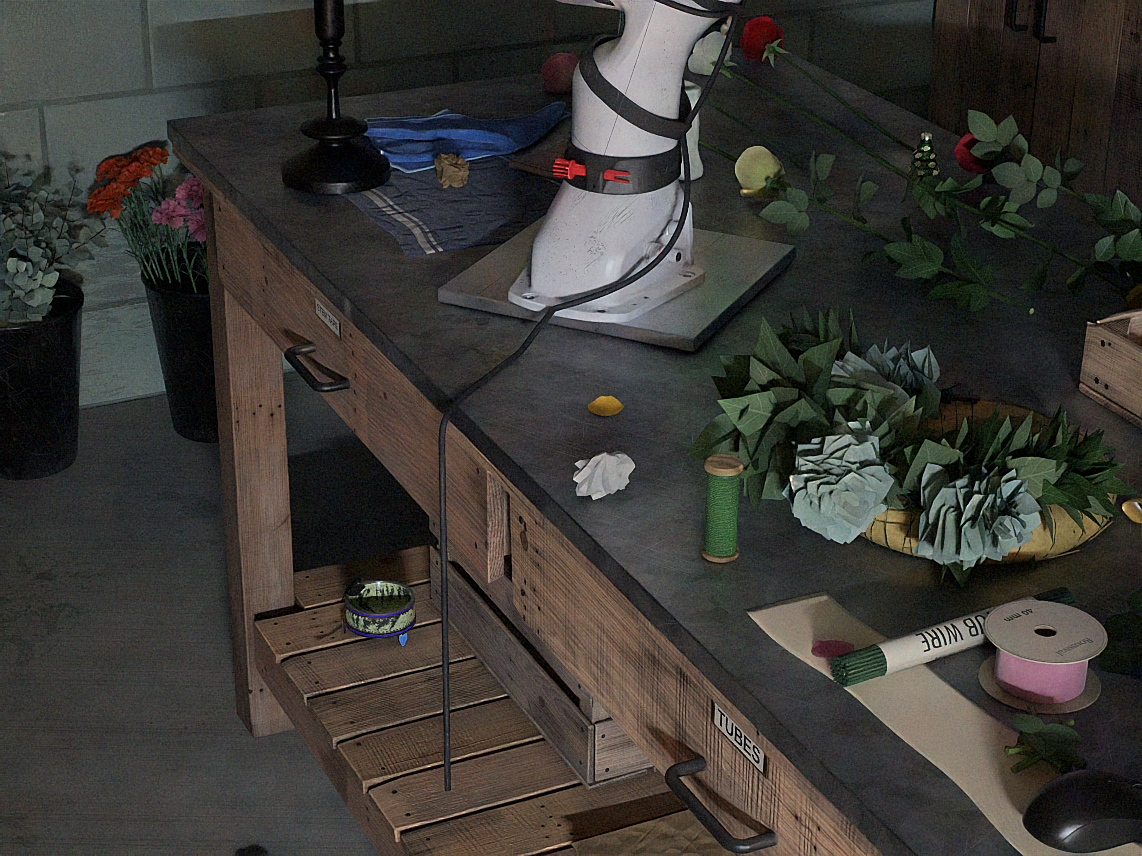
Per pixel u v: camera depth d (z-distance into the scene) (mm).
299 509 3779
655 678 1804
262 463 2963
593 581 1884
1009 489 1705
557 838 2570
